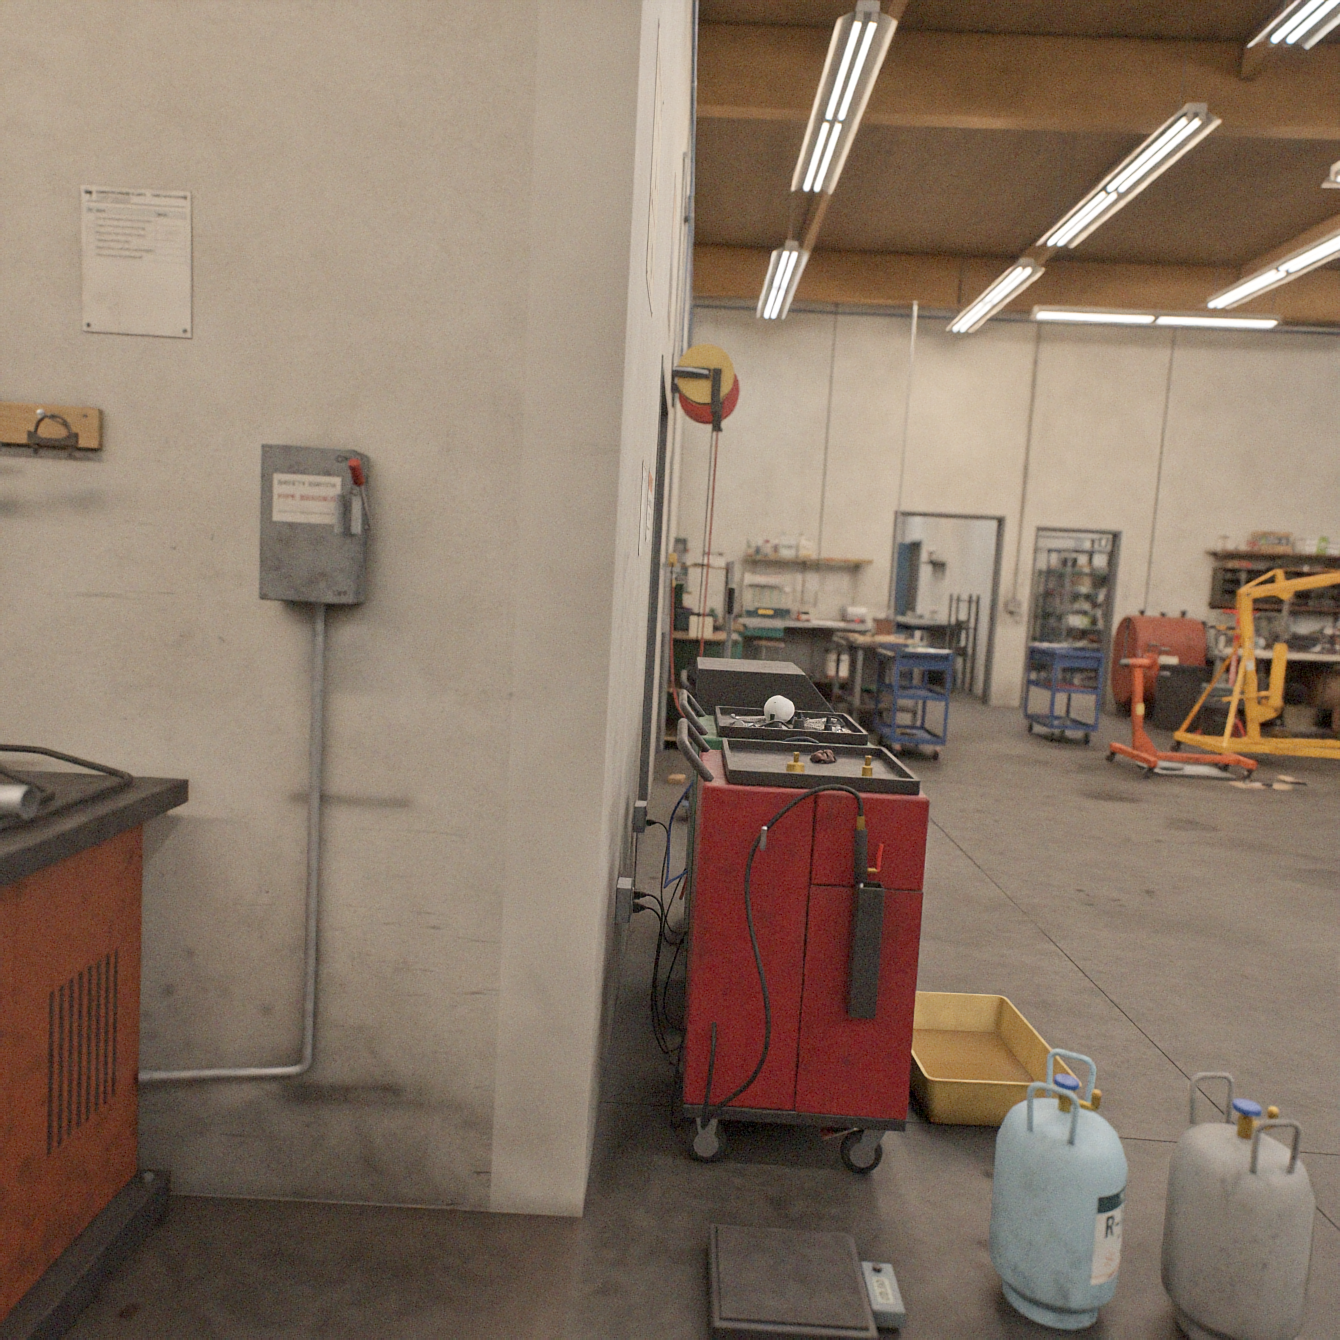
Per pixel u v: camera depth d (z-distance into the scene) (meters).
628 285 2.141
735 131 8.845
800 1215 2.381
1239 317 11.028
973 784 7.649
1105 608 12.789
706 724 3.403
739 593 12.733
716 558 12.697
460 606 2.210
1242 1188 1.984
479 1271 2.140
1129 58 7.102
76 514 2.208
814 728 3.362
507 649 2.216
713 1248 2.169
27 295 2.169
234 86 2.121
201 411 2.183
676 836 5.674
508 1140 2.318
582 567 2.197
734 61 7.154
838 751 2.895
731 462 12.588
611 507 2.184
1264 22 6.841
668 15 3.211
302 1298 2.042
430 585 2.207
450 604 2.210
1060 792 7.534
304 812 2.258
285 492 2.093
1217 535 12.551
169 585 2.218
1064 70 7.117
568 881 2.261
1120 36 7.086
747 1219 2.355
